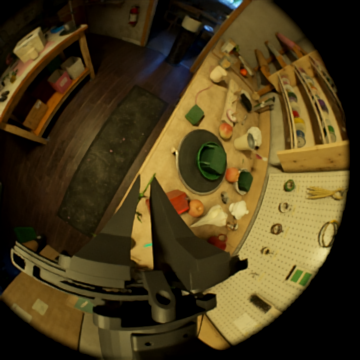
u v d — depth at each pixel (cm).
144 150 140.1
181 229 6.4
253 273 21.2
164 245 6.5
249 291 14.6
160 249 6.9
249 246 34.4
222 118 56.4
